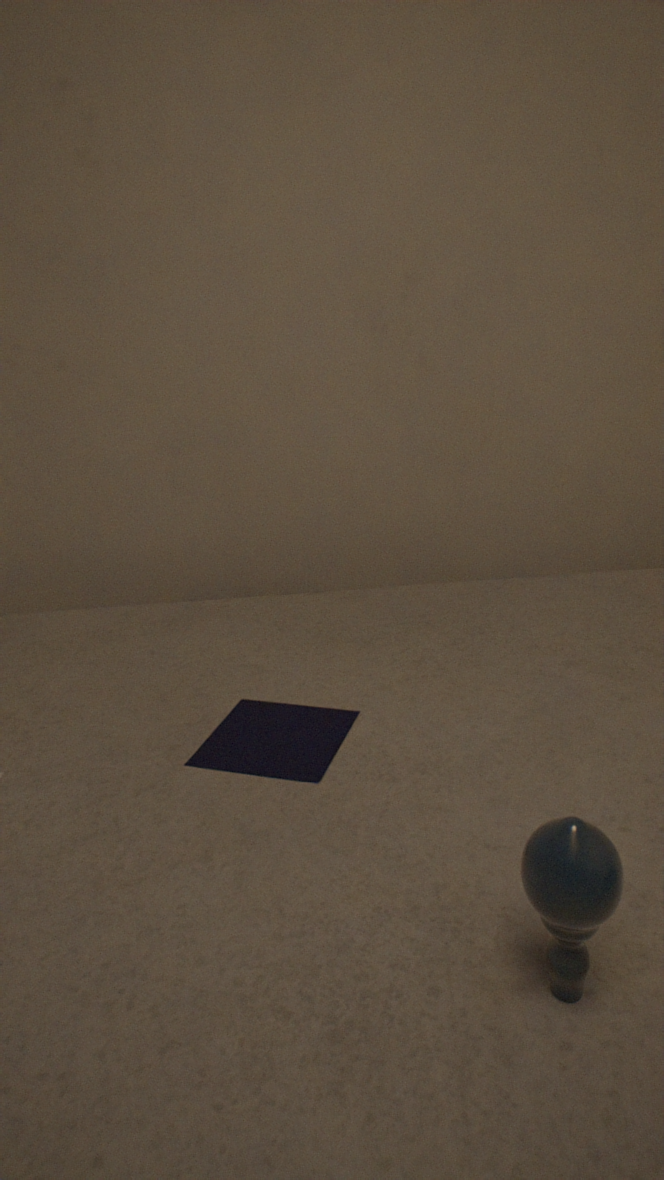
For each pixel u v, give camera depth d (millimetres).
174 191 792
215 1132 312
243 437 887
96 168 783
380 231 809
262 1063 338
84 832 497
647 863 434
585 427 890
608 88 766
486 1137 302
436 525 931
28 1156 309
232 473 903
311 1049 342
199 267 819
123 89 759
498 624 754
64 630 822
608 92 767
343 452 896
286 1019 357
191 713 632
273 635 769
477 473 908
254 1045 346
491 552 945
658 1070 323
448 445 895
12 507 914
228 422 880
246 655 730
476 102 768
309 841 472
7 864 474
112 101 762
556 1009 352
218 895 435
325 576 953
